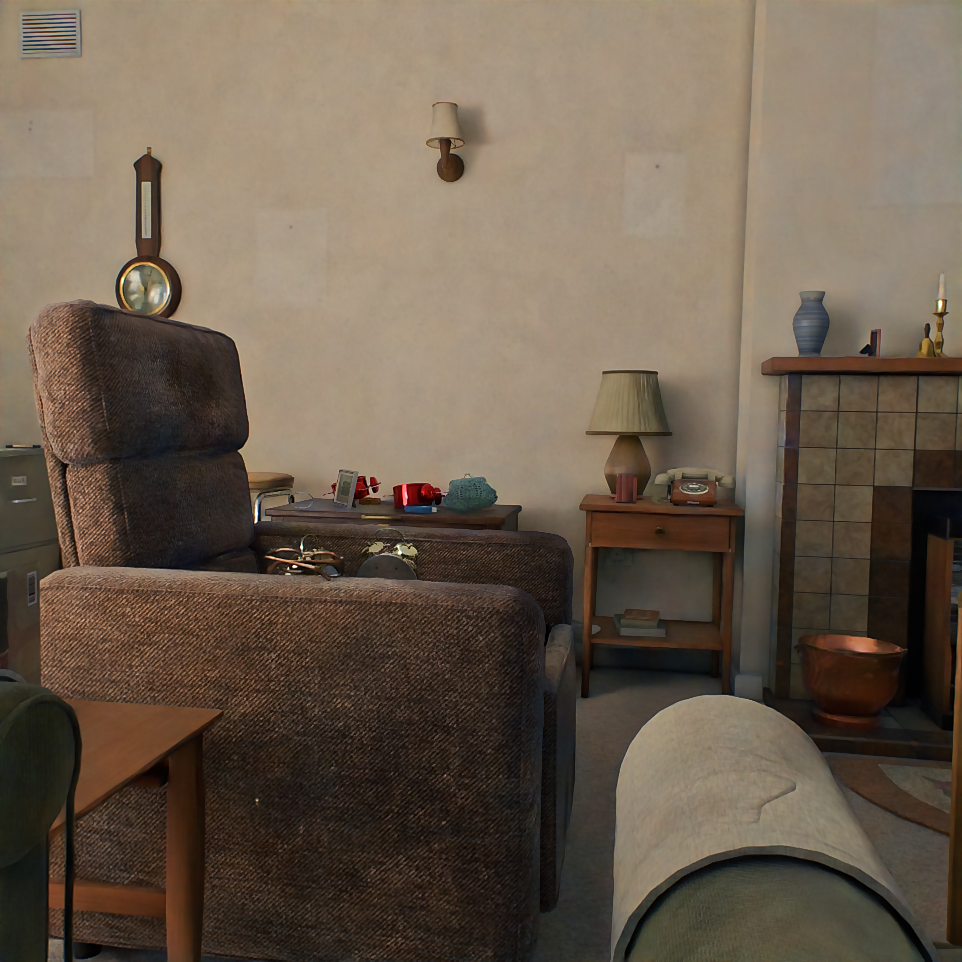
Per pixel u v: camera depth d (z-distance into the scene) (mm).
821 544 2716
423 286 3300
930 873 1794
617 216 3182
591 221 3197
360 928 1316
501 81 3221
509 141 3227
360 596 1318
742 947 396
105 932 1387
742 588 2892
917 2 2726
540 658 1308
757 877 452
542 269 3231
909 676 2810
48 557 3467
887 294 2778
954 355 2757
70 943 737
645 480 3006
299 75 3332
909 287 2767
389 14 3270
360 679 1298
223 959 1456
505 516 2797
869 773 2279
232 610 1331
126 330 1568
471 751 1282
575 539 3262
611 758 2359
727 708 686
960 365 2556
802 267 2811
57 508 1545
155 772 1256
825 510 2709
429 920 1300
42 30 3464
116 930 1383
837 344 2807
